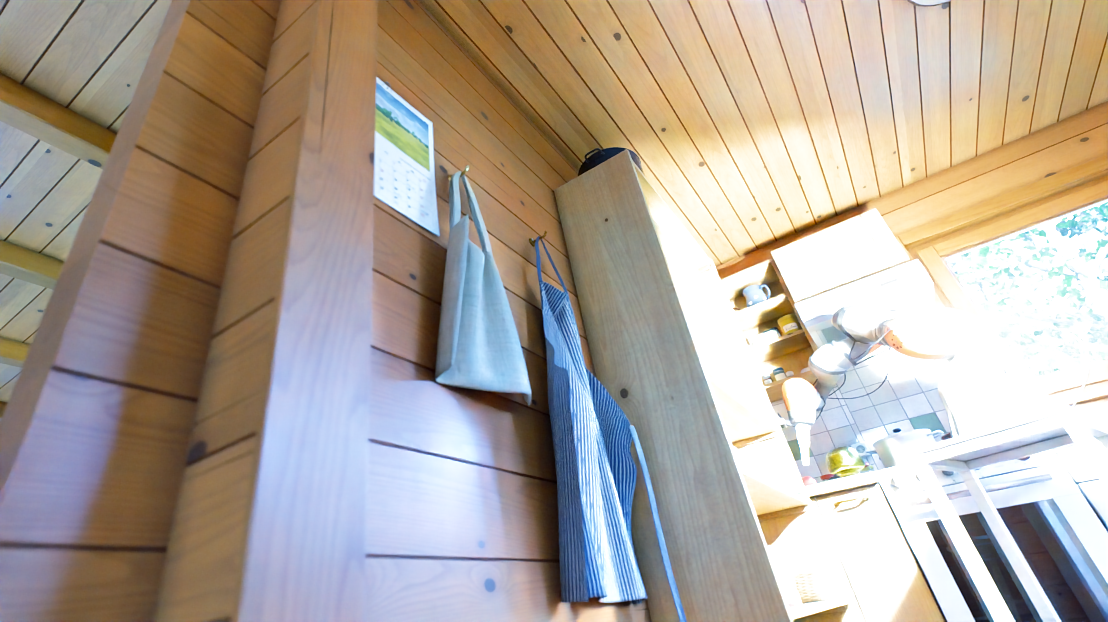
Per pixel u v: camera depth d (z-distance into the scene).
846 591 1.832
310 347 0.603
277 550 0.480
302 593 0.482
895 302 2.326
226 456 0.556
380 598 0.728
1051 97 2.469
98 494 0.523
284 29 1.024
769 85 2.215
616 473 1.414
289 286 0.615
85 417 0.540
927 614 1.777
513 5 1.803
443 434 0.970
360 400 0.631
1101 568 1.590
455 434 0.997
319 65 0.848
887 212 2.896
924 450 1.544
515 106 2.126
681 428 1.432
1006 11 2.056
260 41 1.009
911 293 2.272
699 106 2.263
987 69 2.284
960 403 1.583
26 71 1.788
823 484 2.049
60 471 0.507
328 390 0.599
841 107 2.365
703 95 2.217
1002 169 2.668
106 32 1.715
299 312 0.611
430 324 1.075
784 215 2.983
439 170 1.379
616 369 1.612
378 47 1.387
